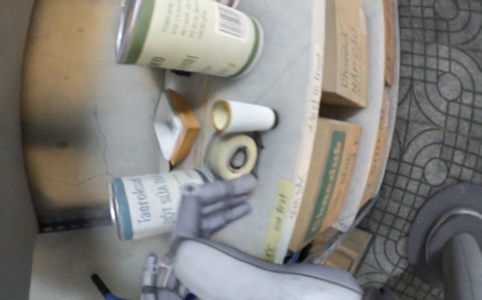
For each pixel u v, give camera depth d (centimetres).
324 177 38.5
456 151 52.9
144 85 50.5
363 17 40.2
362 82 41.8
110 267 54.9
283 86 23.0
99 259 52.0
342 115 53.9
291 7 20.4
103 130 46.6
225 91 31.4
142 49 17.8
